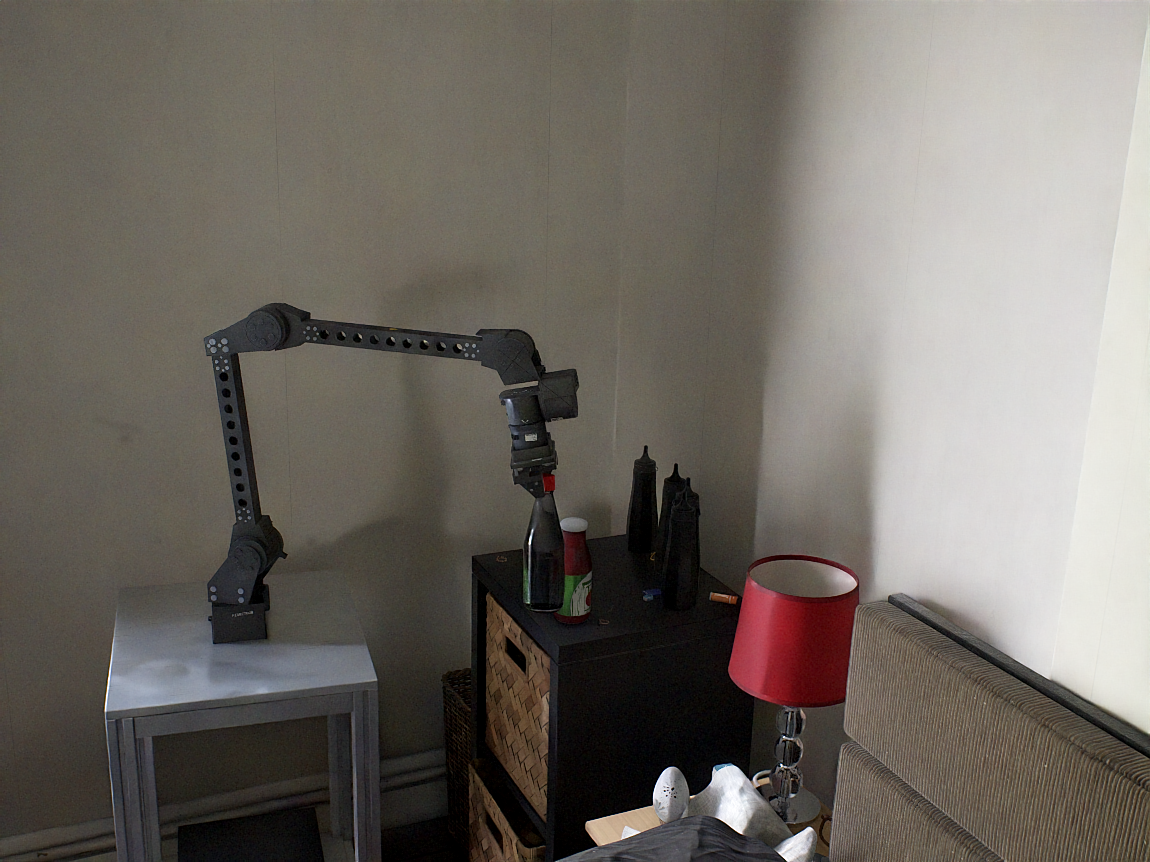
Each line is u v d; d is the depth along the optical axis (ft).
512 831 7.266
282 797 8.809
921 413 6.027
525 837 8.335
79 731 8.097
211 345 6.423
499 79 8.103
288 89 7.569
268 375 7.990
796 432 7.022
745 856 4.144
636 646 6.809
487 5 7.940
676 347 8.213
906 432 6.143
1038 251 5.246
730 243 7.480
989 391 5.589
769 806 5.734
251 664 6.626
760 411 7.346
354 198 7.916
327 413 8.223
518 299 8.577
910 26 5.845
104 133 7.207
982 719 3.681
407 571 8.780
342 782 8.226
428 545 8.794
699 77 7.631
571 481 9.143
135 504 7.855
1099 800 3.291
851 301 6.450
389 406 8.392
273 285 7.849
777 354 7.126
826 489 6.807
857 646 4.225
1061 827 3.421
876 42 6.079
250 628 6.885
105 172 7.265
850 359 6.503
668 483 7.426
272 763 8.741
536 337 8.711
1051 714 3.498
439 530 8.799
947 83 5.653
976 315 5.620
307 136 7.691
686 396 8.150
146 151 7.328
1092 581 3.579
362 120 7.805
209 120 7.428
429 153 8.041
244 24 7.366
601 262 8.766
